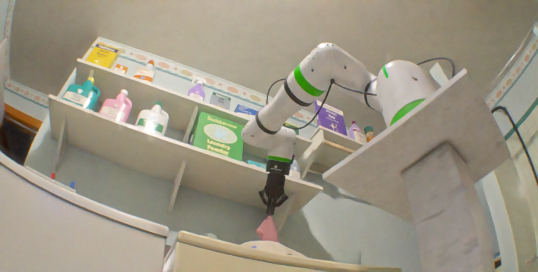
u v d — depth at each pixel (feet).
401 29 6.336
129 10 5.899
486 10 5.568
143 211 4.561
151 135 4.316
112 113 4.335
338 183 1.760
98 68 4.739
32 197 1.689
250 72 7.296
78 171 4.312
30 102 6.921
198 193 5.273
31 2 4.968
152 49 6.716
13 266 1.200
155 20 6.167
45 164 3.986
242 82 7.505
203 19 6.244
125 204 4.464
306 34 6.558
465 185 1.352
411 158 1.610
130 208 4.471
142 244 2.026
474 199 1.380
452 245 1.219
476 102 1.305
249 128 4.064
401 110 1.813
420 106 1.364
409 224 7.377
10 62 6.213
